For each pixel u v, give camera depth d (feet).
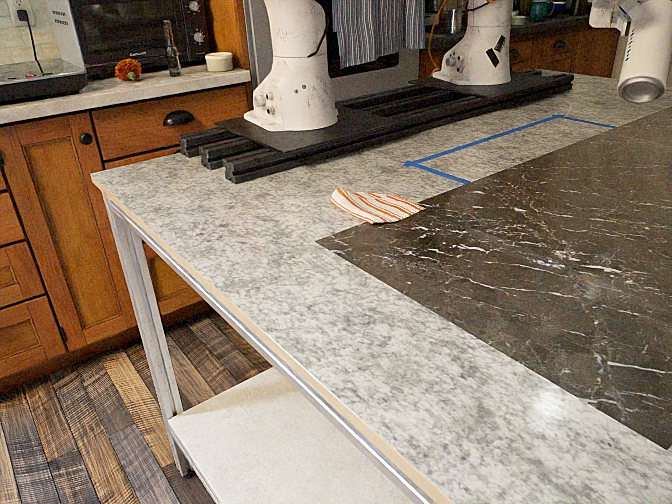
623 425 1.459
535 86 4.514
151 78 5.593
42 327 5.546
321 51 3.475
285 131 3.600
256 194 3.037
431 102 4.417
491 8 4.367
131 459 4.992
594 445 1.404
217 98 5.764
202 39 6.036
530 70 5.209
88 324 5.872
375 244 2.437
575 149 3.483
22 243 5.130
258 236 2.566
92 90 5.155
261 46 5.751
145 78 5.608
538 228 2.510
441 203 2.811
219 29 6.059
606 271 2.151
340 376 1.677
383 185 3.078
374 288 2.118
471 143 3.694
